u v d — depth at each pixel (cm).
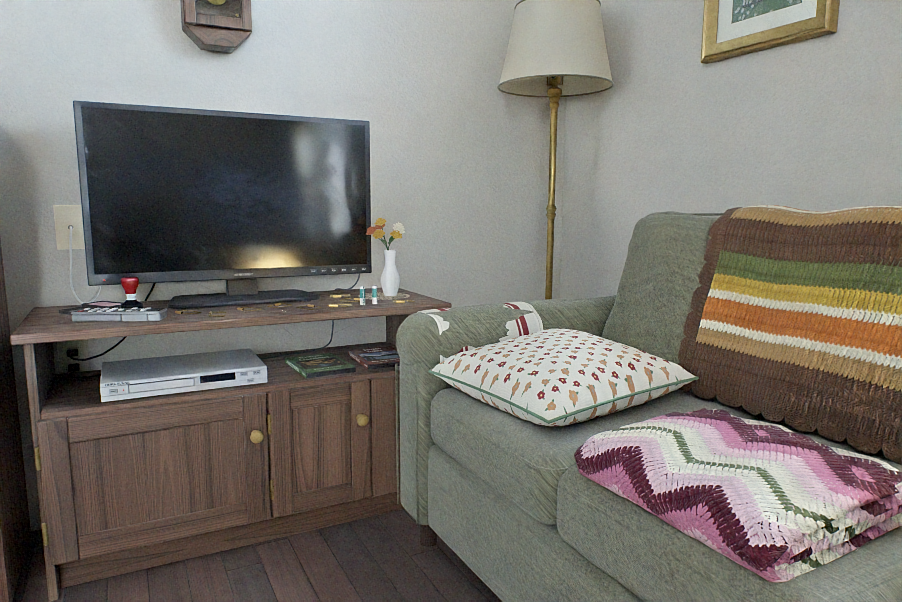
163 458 143.5
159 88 168.9
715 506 75.7
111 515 140.1
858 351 107.6
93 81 161.8
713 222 142.3
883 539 78.9
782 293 124.2
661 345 145.0
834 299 114.0
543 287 235.8
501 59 214.6
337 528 170.2
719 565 76.7
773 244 127.1
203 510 149.2
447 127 208.9
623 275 163.5
